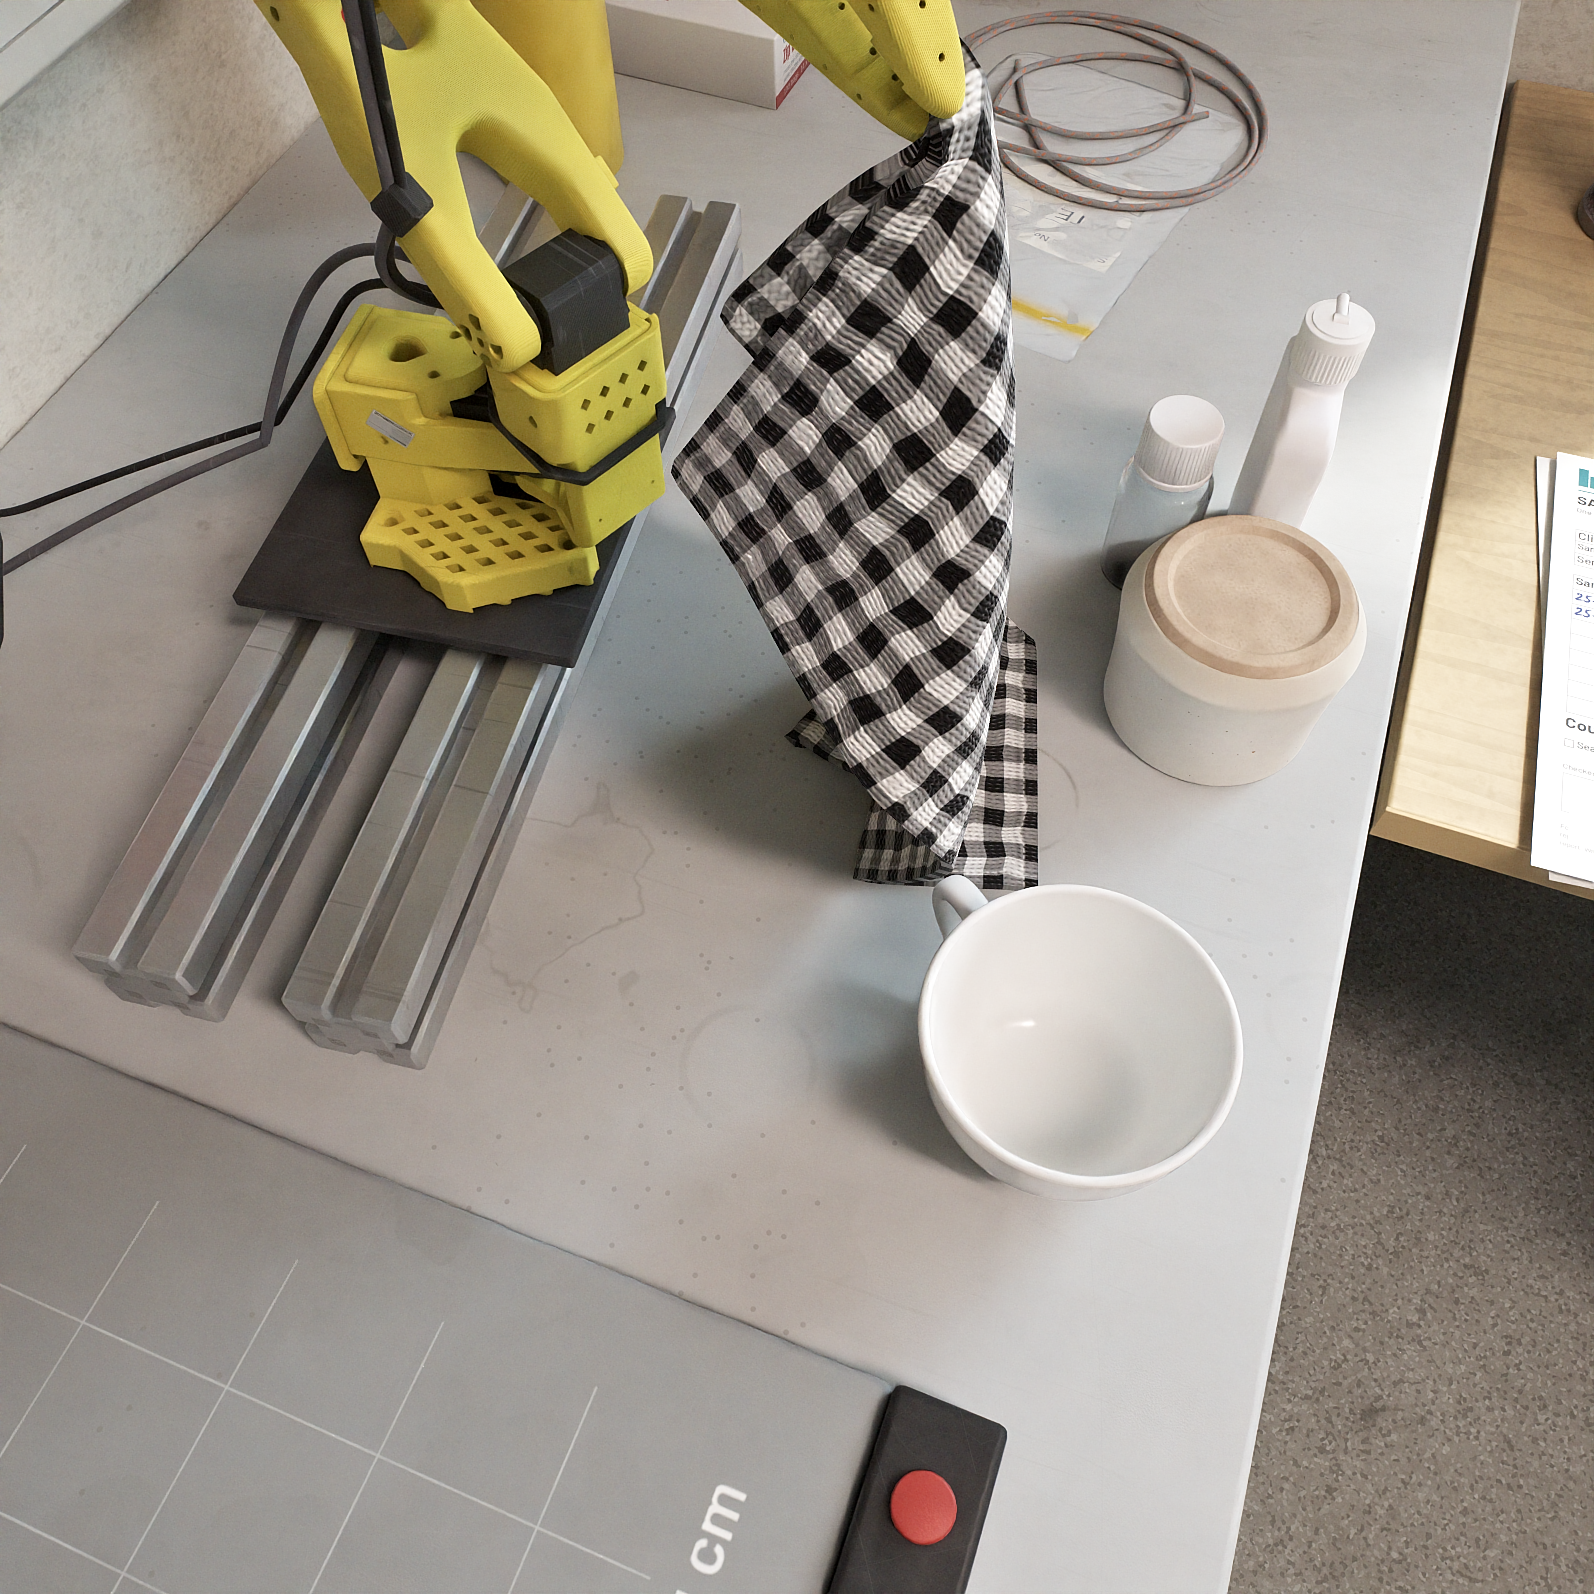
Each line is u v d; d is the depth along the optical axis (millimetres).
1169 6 803
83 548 588
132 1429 385
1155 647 476
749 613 564
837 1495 374
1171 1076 430
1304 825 507
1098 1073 448
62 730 537
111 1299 404
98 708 543
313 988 433
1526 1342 1252
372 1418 386
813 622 359
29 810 518
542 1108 453
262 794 472
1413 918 1482
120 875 456
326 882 500
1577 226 926
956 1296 420
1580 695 712
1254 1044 462
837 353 310
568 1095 455
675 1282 423
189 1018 472
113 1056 465
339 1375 392
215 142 694
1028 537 584
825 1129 448
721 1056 462
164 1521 373
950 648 344
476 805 469
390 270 414
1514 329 872
